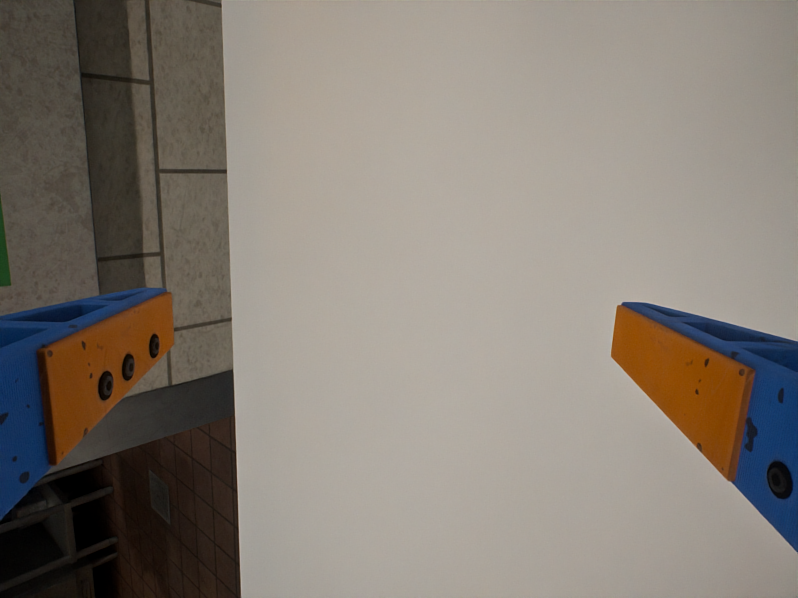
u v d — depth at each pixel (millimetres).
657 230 222
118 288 542
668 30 209
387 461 350
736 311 207
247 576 498
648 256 226
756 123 195
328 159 348
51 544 3342
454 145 282
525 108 253
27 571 3123
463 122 277
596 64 229
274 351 418
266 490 455
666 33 210
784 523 64
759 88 193
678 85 210
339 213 348
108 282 535
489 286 280
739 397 71
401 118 303
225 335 632
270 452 442
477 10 263
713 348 79
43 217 457
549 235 254
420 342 317
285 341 407
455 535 319
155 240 559
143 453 2841
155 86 533
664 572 239
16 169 438
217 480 2328
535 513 280
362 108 322
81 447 542
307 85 351
